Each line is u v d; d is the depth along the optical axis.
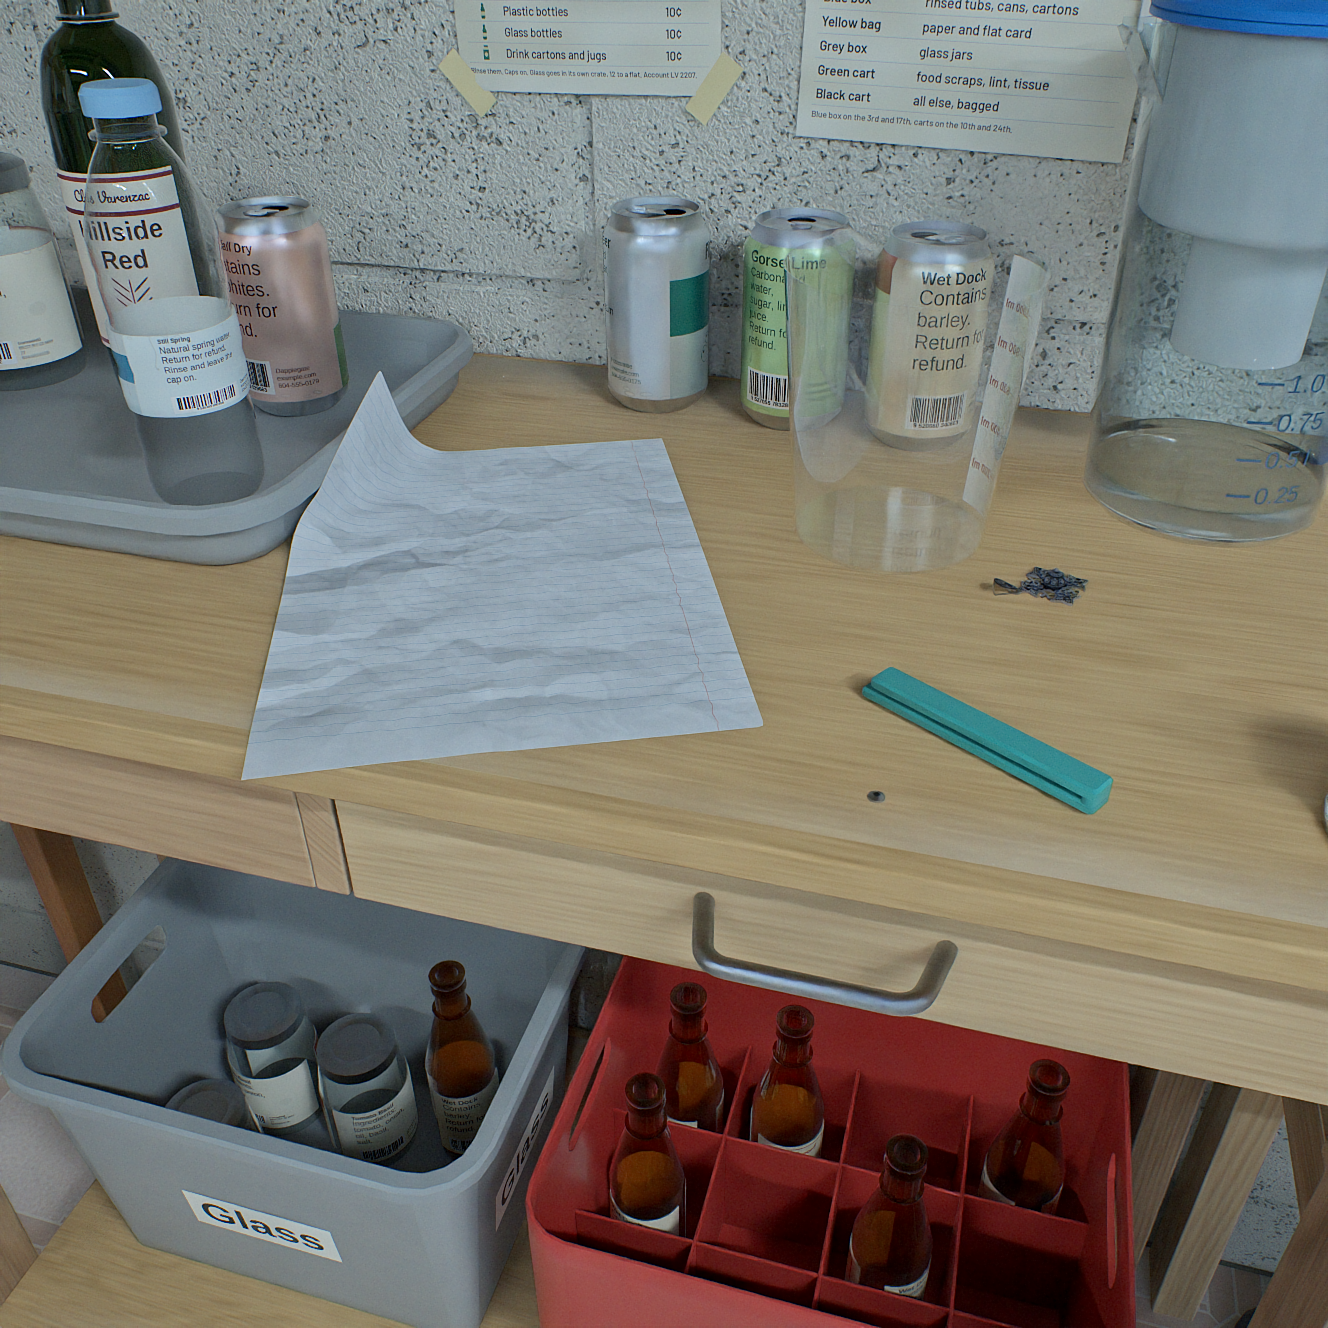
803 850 0.445
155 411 0.625
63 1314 1.027
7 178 0.757
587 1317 0.845
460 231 0.838
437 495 0.683
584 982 1.239
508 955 1.094
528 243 0.829
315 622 0.573
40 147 0.893
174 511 0.586
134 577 0.613
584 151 0.791
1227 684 0.531
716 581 0.607
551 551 0.628
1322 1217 0.577
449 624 0.570
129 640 0.564
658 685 0.529
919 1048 1.037
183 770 0.559
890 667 0.520
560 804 0.467
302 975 1.185
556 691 0.525
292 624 0.571
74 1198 1.268
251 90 0.824
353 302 0.892
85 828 0.604
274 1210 0.937
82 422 0.769
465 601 0.587
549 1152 0.865
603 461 0.720
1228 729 0.505
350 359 0.841
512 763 0.488
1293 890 0.427
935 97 0.710
